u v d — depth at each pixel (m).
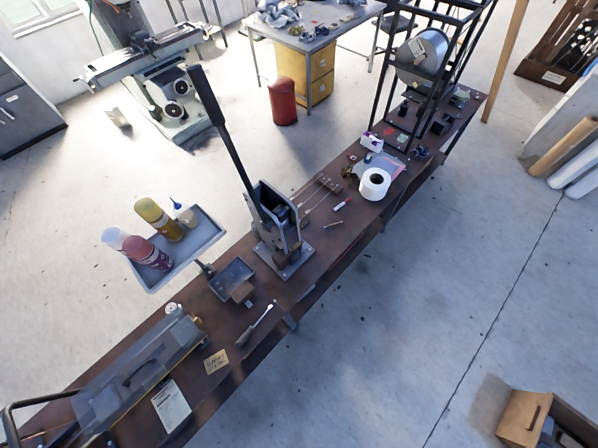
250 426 1.481
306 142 2.705
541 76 2.988
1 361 1.725
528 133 2.616
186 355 0.973
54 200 2.470
